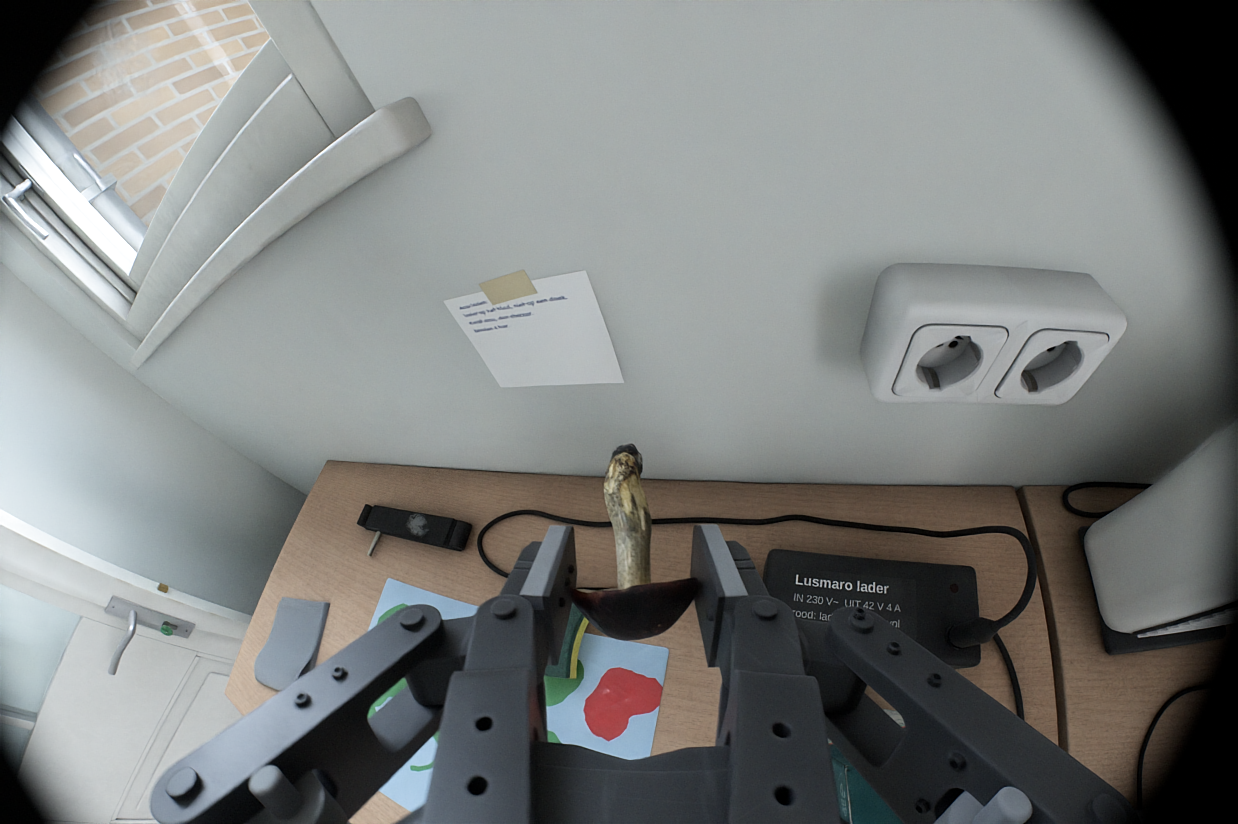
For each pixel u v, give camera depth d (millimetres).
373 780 50
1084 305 109
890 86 100
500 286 248
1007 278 135
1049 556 234
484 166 176
